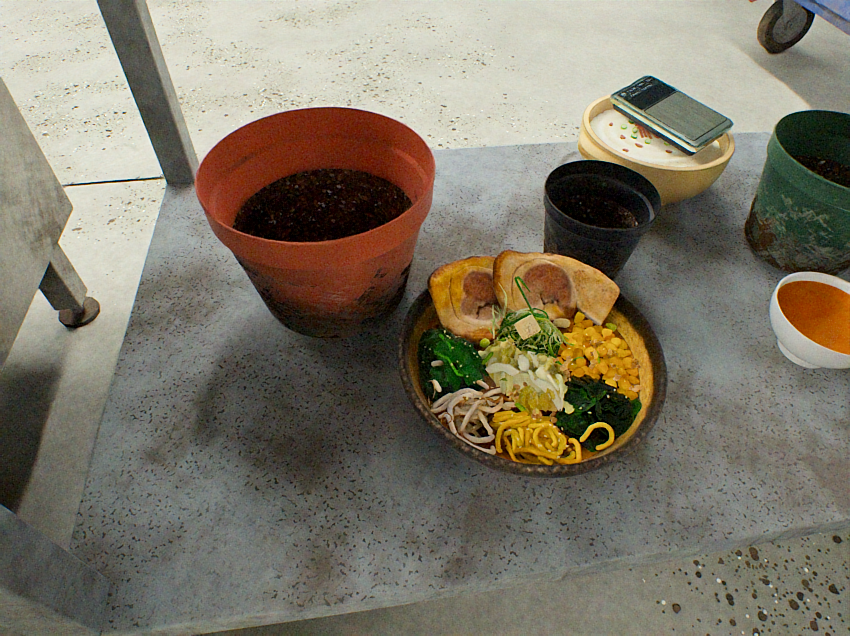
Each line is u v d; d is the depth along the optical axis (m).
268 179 0.550
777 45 1.518
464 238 0.636
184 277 0.585
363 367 0.513
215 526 0.412
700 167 0.597
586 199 0.601
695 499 0.434
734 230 0.658
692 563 0.611
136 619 0.368
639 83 0.682
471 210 0.671
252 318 0.549
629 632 0.563
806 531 0.432
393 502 0.428
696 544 0.411
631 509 0.428
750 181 0.727
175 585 0.383
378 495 0.431
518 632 0.562
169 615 0.370
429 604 0.578
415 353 0.448
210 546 0.402
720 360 0.527
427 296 0.468
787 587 0.594
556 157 0.752
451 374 0.425
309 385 0.498
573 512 0.426
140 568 0.390
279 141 0.543
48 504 0.637
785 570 0.606
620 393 0.425
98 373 0.762
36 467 0.667
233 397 0.488
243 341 0.530
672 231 0.654
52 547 0.320
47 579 0.312
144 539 0.404
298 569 0.393
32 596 0.296
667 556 0.417
